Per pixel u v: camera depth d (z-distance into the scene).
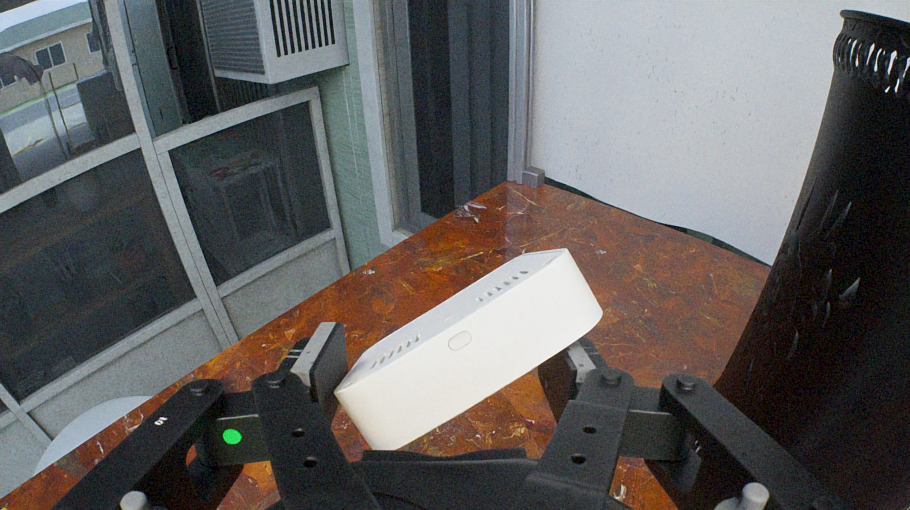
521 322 0.116
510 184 0.755
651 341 0.444
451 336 0.116
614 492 0.311
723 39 0.457
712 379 0.393
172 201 1.127
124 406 0.783
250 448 0.095
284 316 0.498
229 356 0.445
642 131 0.598
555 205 0.691
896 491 0.143
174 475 0.072
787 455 0.065
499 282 0.145
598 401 0.092
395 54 1.129
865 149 0.139
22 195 0.783
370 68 1.138
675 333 0.450
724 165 0.545
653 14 0.506
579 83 0.640
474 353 0.116
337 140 1.448
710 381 0.391
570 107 0.672
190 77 2.516
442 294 0.523
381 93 1.185
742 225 0.561
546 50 0.648
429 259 0.582
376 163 1.321
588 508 0.053
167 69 2.702
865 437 0.151
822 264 0.174
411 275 0.555
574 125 0.684
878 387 0.142
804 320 0.187
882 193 0.132
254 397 0.094
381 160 1.295
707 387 0.093
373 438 0.117
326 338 0.128
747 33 0.435
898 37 0.107
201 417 0.084
